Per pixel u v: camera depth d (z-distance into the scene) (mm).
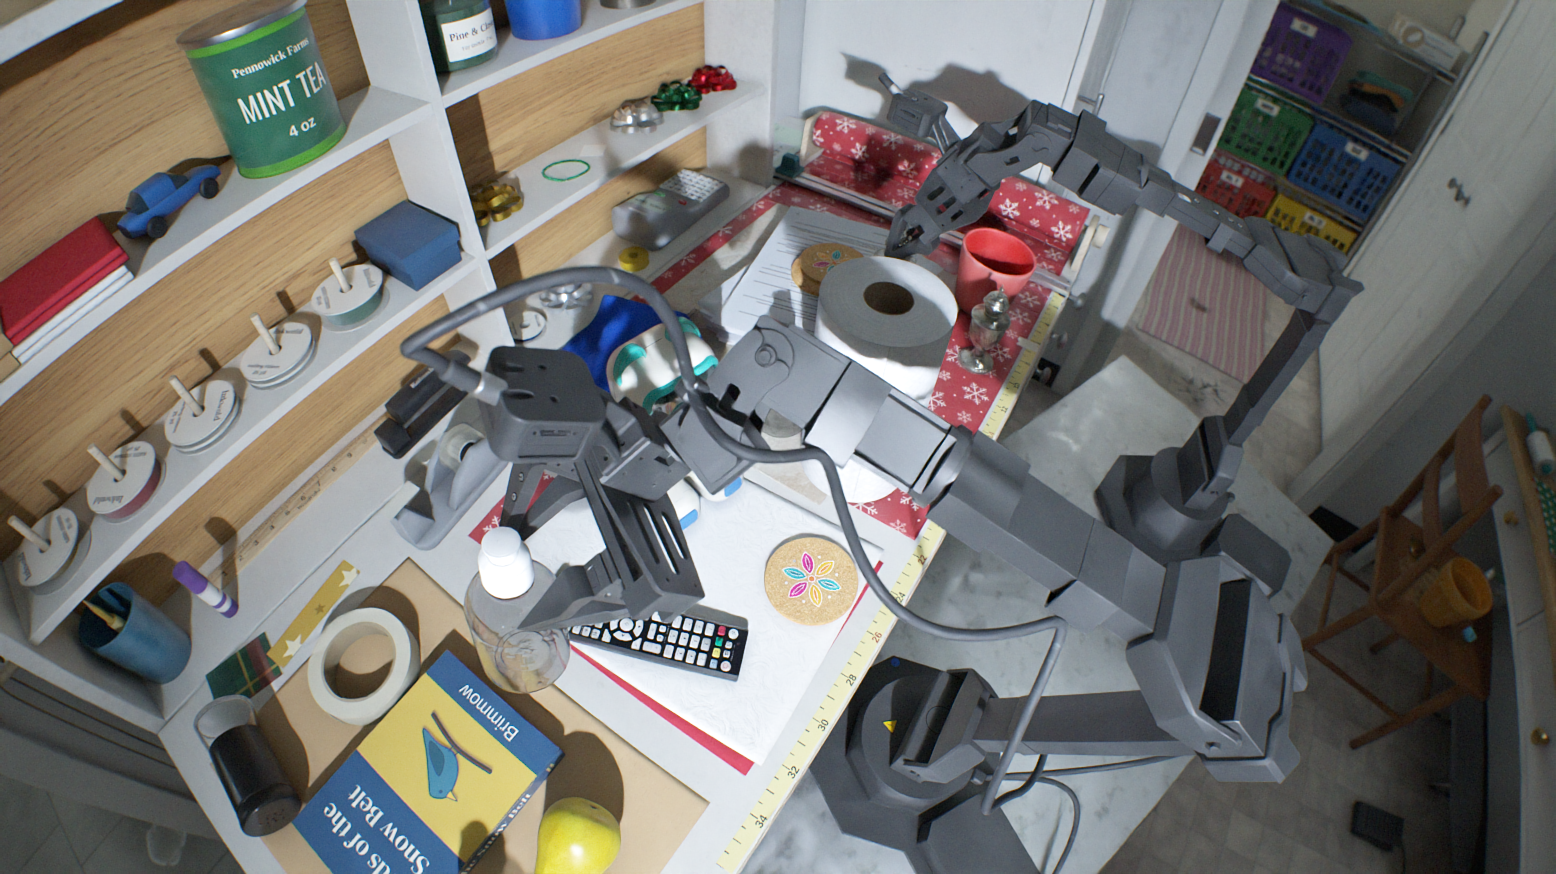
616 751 535
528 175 768
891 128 1235
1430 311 1527
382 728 506
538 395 261
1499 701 1240
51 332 316
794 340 308
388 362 748
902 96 576
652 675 581
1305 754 1338
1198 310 2430
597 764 527
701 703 567
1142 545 819
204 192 413
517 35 612
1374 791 1258
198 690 520
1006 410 804
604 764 528
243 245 518
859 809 613
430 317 776
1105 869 1203
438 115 531
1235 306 2477
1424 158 1791
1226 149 2372
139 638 471
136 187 374
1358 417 1566
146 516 438
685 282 925
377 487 689
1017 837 556
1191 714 269
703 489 676
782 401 312
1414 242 1756
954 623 755
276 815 439
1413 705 1397
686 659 574
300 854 445
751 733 552
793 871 580
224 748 442
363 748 493
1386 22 1850
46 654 369
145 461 450
